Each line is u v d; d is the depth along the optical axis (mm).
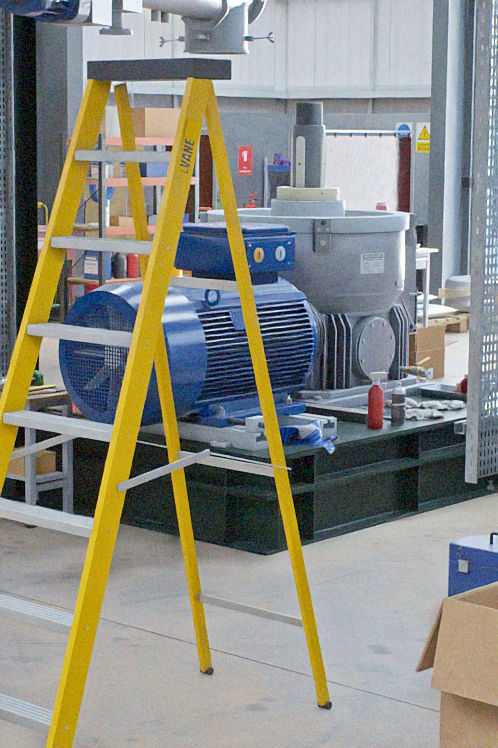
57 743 4428
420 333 9695
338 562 7126
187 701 5372
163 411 5313
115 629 6139
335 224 8382
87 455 8003
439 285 16855
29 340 4866
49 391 7677
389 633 6122
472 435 6322
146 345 4584
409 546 7413
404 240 8824
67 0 6828
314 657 5253
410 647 5958
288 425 7787
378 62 17884
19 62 8792
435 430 8211
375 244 8523
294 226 8376
